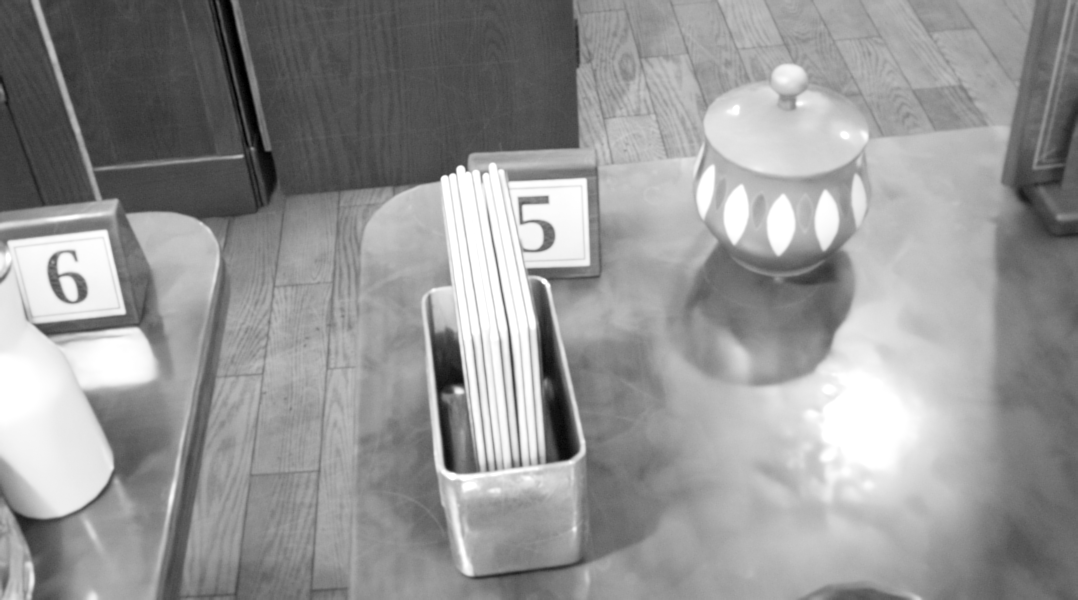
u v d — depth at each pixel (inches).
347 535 49.04
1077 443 18.69
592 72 74.26
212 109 62.79
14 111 62.71
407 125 64.92
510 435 16.62
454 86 63.52
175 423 21.24
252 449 53.23
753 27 76.44
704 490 18.92
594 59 75.38
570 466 16.69
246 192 65.72
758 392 20.40
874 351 20.82
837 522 18.14
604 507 18.89
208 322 23.35
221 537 49.56
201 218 66.80
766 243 21.45
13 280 17.95
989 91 68.42
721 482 19.01
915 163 24.77
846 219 21.31
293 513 50.20
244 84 64.78
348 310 59.75
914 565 17.36
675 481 19.13
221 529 49.89
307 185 67.17
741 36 75.75
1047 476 18.27
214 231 65.77
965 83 69.29
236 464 52.63
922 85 69.59
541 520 17.32
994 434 19.06
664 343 21.56
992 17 74.57
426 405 21.00
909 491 18.41
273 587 47.36
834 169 20.70
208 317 23.42
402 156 66.09
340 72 62.97
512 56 62.49
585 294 22.78
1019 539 17.45
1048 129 22.22
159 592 18.55
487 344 15.58
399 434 20.54
